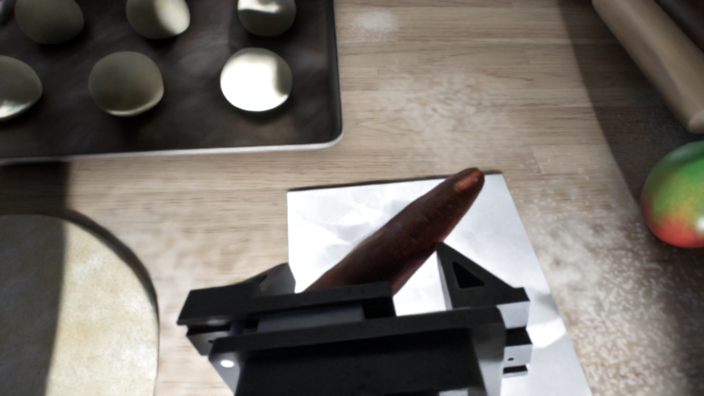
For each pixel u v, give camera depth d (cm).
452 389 11.3
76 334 27.7
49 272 30.3
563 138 40.3
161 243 32.3
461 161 38.1
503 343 13.0
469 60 47.5
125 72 37.0
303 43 48.4
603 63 47.9
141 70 38.1
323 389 12.0
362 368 12.3
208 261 31.5
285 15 46.9
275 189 35.7
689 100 36.0
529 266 31.7
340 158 38.0
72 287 29.7
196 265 31.2
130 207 34.2
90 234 32.4
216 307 15.1
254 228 33.3
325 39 48.6
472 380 11.4
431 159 38.2
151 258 31.5
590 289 30.8
